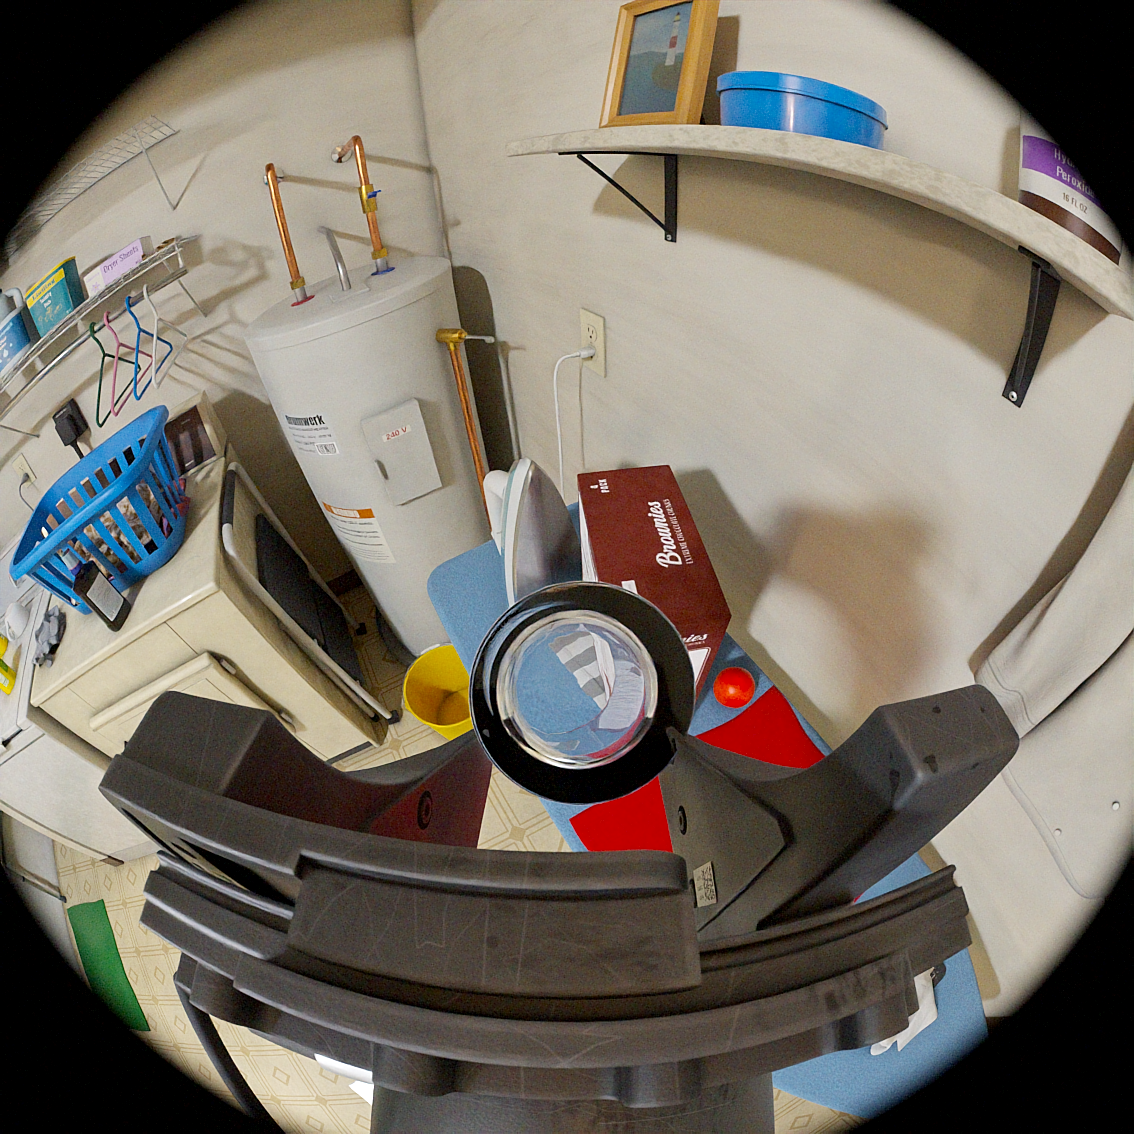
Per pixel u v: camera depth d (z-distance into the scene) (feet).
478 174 2.607
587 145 0.910
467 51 1.740
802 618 1.971
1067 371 0.549
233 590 2.602
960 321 0.798
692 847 0.316
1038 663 0.769
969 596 1.108
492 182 2.517
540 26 1.211
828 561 1.693
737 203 1.234
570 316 2.600
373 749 4.628
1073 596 0.618
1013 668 0.847
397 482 3.288
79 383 2.420
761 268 1.326
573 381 2.959
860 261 0.984
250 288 3.129
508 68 1.619
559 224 2.190
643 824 1.629
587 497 1.499
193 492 3.011
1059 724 0.682
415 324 2.714
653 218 1.494
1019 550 0.882
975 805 1.187
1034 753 0.774
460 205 3.115
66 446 2.625
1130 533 0.411
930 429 1.055
